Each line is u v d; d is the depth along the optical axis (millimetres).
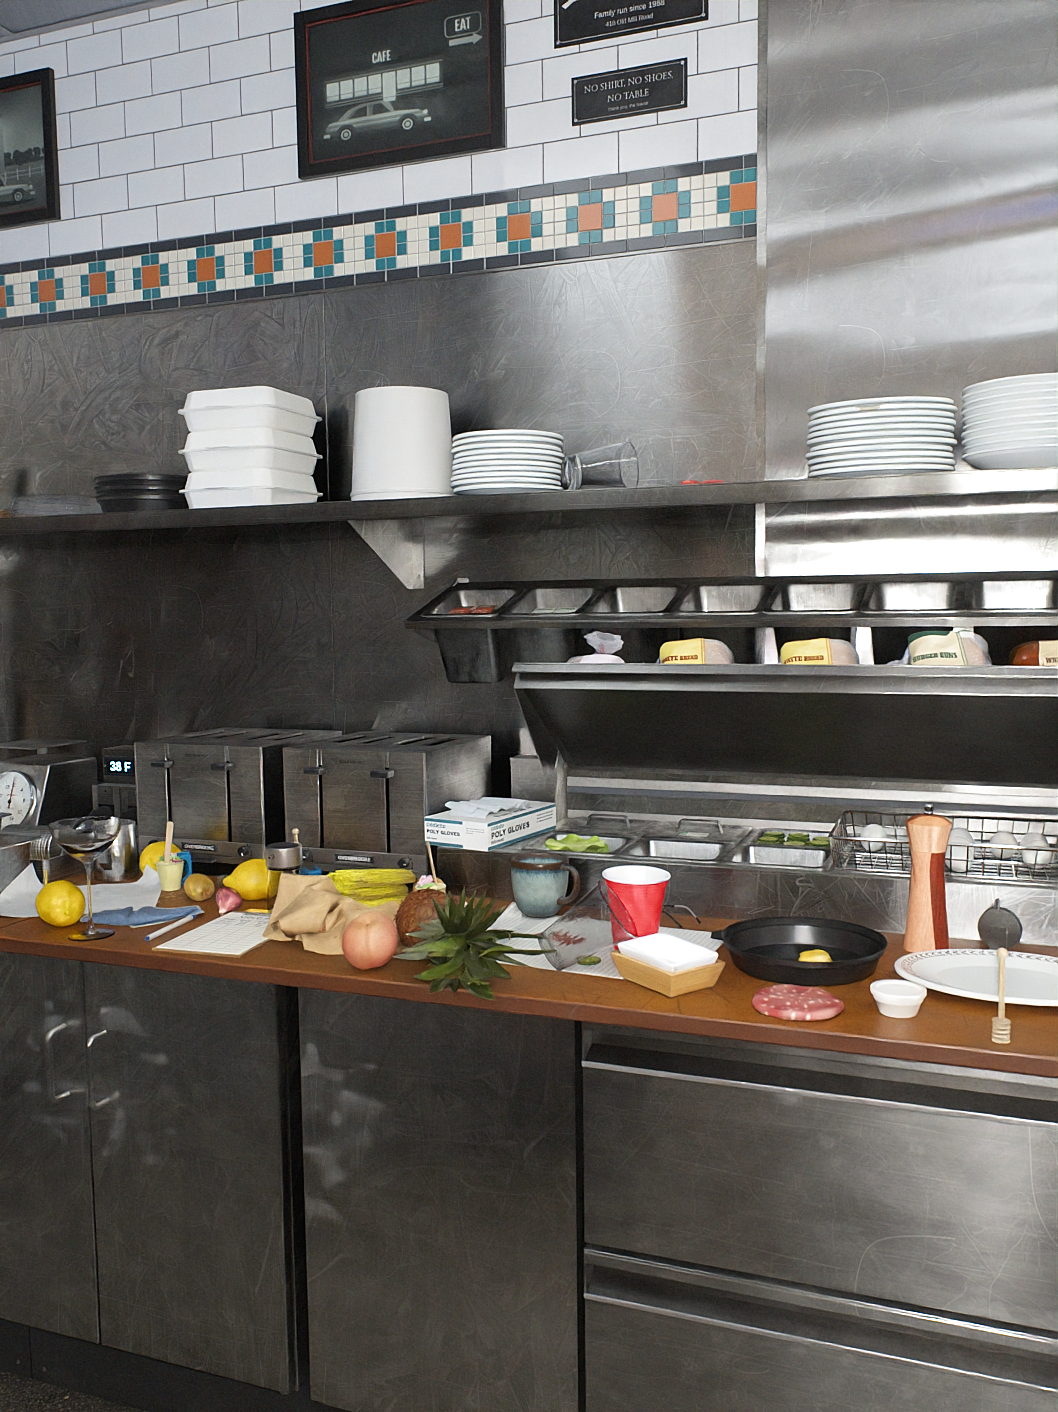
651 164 2271
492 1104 1624
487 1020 1616
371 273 2501
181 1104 1816
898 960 1621
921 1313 1441
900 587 2108
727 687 1957
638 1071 1542
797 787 2223
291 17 2515
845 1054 1445
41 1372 2149
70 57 2723
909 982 1499
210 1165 1807
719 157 2225
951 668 1827
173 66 2628
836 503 2203
